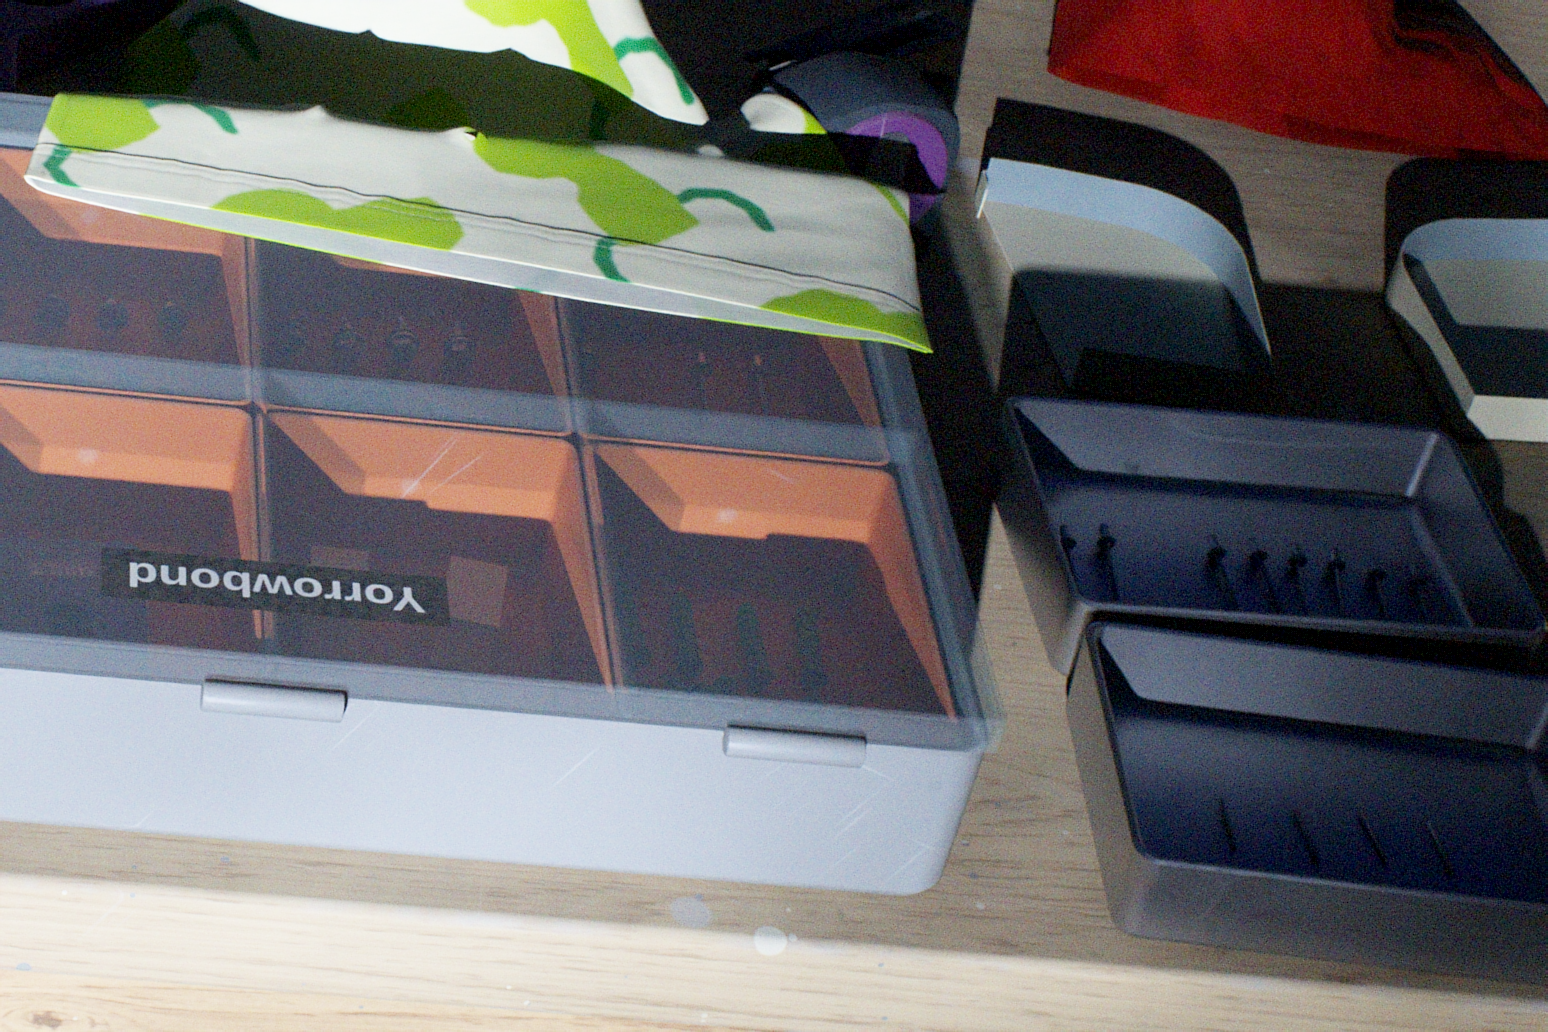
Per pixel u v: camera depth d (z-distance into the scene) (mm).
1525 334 1427
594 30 1350
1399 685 1209
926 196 1382
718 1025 1135
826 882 1128
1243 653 1203
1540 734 1217
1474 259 1464
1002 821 1170
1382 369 1398
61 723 1082
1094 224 1446
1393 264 1456
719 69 1501
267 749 1090
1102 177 1438
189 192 1243
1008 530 1277
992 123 1498
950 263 1414
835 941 1118
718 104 1481
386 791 1101
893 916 1130
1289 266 1445
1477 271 1458
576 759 1096
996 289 1405
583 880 1124
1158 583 1270
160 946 1108
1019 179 1443
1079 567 1271
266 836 1111
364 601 1093
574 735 1090
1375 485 1320
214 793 1100
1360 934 1129
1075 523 1290
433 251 1237
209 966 1113
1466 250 1461
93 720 1082
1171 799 1184
